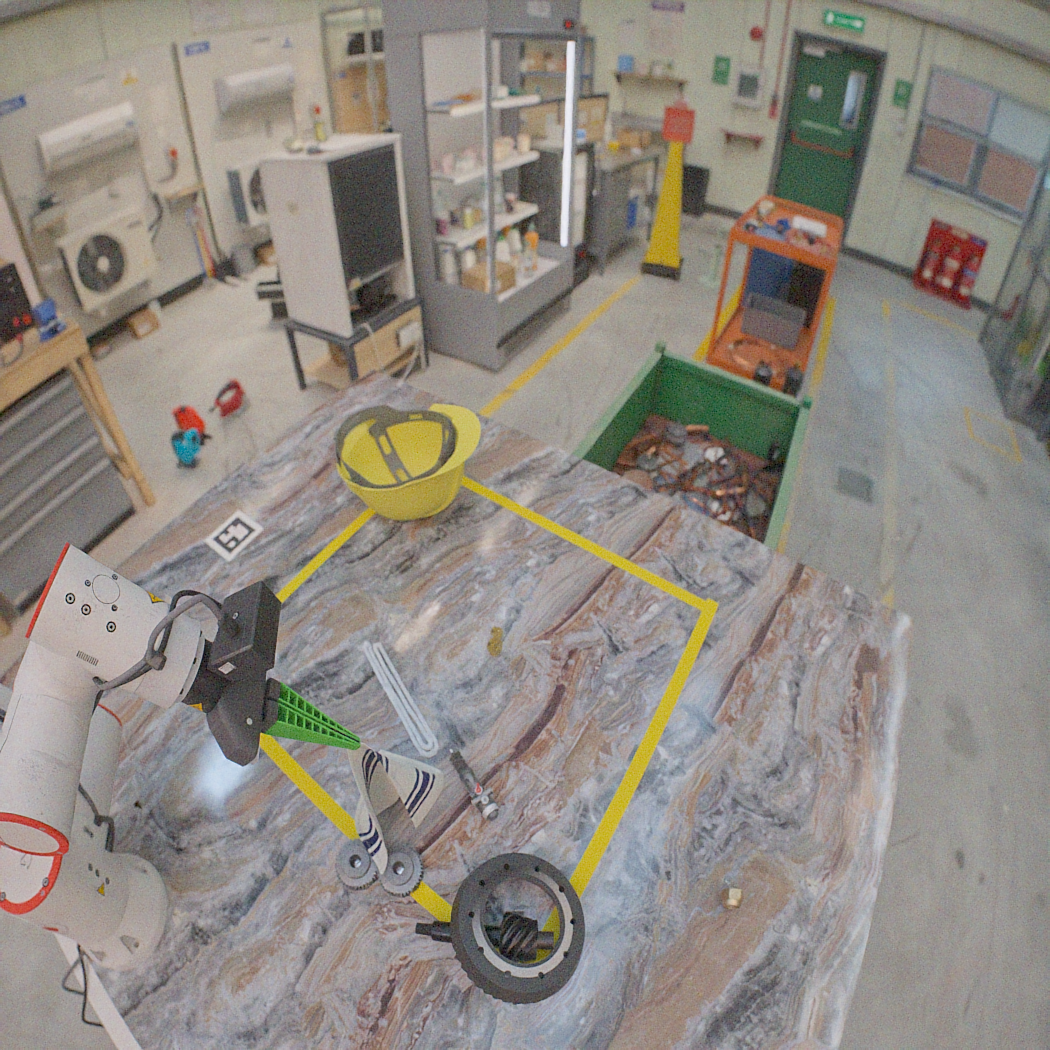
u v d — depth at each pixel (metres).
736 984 0.532
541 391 3.087
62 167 2.792
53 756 0.324
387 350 2.891
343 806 0.684
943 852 1.359
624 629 0.893
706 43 4.889
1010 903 1.201
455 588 0.948
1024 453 2.890
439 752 0.746
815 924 0.570
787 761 0.727
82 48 2.624
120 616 0.357
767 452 2.088
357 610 0.912
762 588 0.951
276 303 3.762
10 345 1.719
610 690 0.817
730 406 2.075
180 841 0.625
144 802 0.654
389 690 0.809
